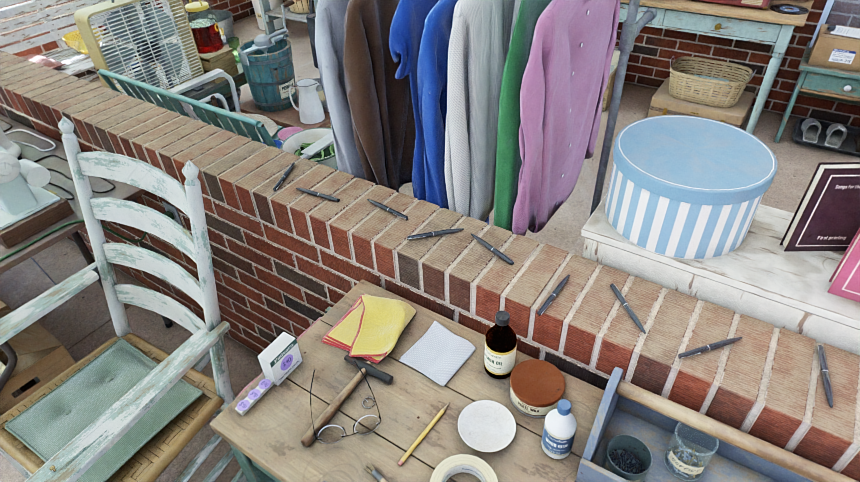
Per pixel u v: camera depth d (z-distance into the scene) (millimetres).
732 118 3206
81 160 1444
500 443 1005
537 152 1255
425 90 1280
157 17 2844
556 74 1187
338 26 1399
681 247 1103
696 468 909
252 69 2986
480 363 1157
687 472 922
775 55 2869
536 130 1197
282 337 1136
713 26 2963
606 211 1237
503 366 1092
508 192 1341
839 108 3328
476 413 1057
